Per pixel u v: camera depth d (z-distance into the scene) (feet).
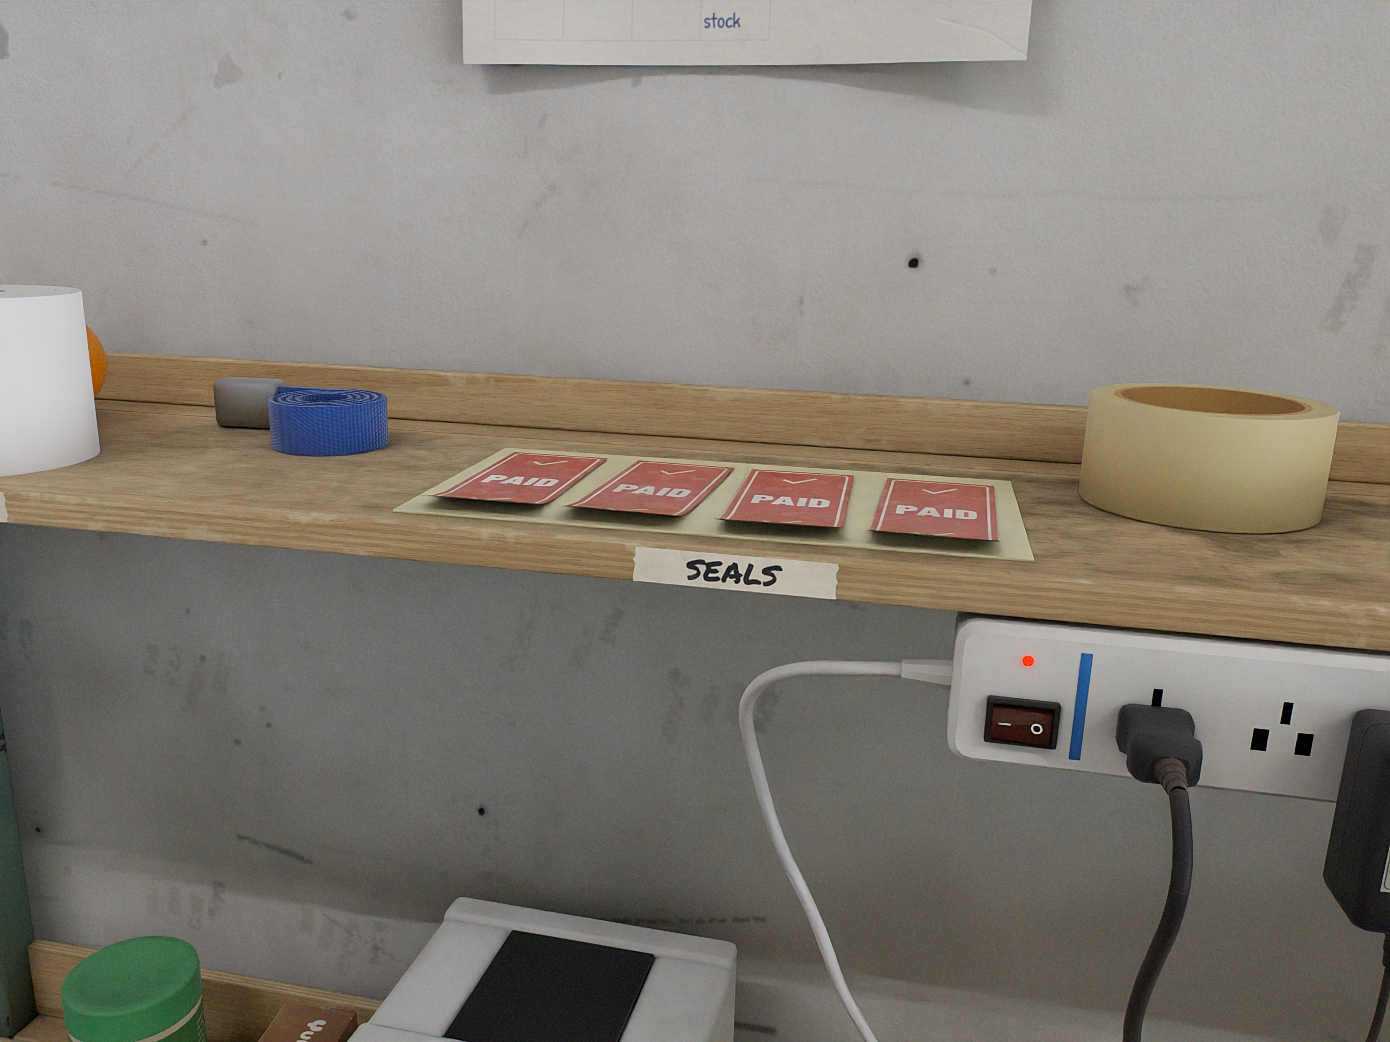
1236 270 1.929
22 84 2.328
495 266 2.209
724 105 2.041
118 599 2.604
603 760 2.437
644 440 2.102
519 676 2.429
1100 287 1.983
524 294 2.211
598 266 2.165
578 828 2.493
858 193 2.030
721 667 2.322
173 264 2.358
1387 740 1.221
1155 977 1.218
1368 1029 2.220
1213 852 2.197
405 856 2.613
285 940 2.753
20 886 2.787
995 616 1.398
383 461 1.882
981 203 1.990
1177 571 1.394
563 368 2.232
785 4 1.961
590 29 2.038
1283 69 1.840
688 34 2.011
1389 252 1.873
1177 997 2.290
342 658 2.513
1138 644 1.337
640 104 2.072
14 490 1.647
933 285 2.042
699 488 1.721
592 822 2.482
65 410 1.783
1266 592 1.323
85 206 2.368
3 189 2.399
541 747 2.461
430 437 2.083
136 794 2.738
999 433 2.000
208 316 2.371
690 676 2.342
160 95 2.269
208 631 2.572
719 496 1.689
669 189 2.100
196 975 2.451
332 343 2.325
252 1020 2.719
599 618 2.353
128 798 2.747
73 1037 2.355
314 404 1.909
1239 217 1.908
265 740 2.615
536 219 2.168
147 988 2.393
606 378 2.218
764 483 1.762
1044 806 2.248
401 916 2.659
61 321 1.760
